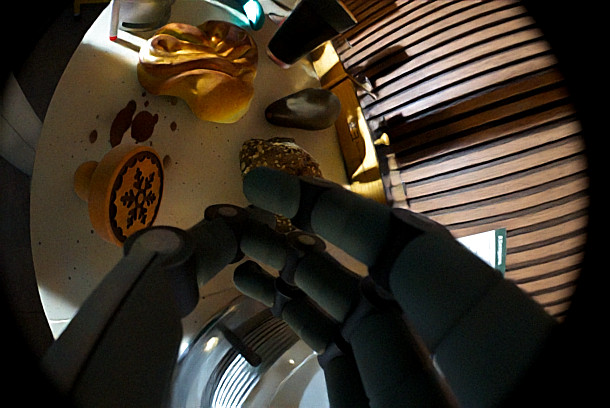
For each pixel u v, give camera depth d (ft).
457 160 1.016
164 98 0.455
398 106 1.370
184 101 0.501
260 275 0.210
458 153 1.033
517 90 0.472
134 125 0.386
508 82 0.534
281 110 0.666
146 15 0.329
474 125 0.858
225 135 0.587
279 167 0.572
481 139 0.831
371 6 1.273
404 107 1.344
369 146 0.925
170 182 0.444
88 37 0.233
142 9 0.294
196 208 0.482
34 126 0.498
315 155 0.895
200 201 0.494
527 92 0.410
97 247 0.280
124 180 0.232
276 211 0.174
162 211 0.416
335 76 1.017
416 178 1.306
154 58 0.345
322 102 0.678
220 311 0.443
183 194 0.464
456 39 0.771
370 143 0.918
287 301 0.184
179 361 0.317
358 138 0.972
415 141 1.279
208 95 0.454
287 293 0.187
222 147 0.572
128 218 0.269
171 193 0.441
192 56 0.392
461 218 1.013
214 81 0.443
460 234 1.015
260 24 0.757
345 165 1.055
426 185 1.241
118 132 0.351
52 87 1.144
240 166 0.576
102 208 0.191
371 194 0.939
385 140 0.880
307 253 0.164
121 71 0.350
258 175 0.174
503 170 0.712
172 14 0.475
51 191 0.204
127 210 0.255
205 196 0.507
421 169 1.265
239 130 0.629
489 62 0.595
